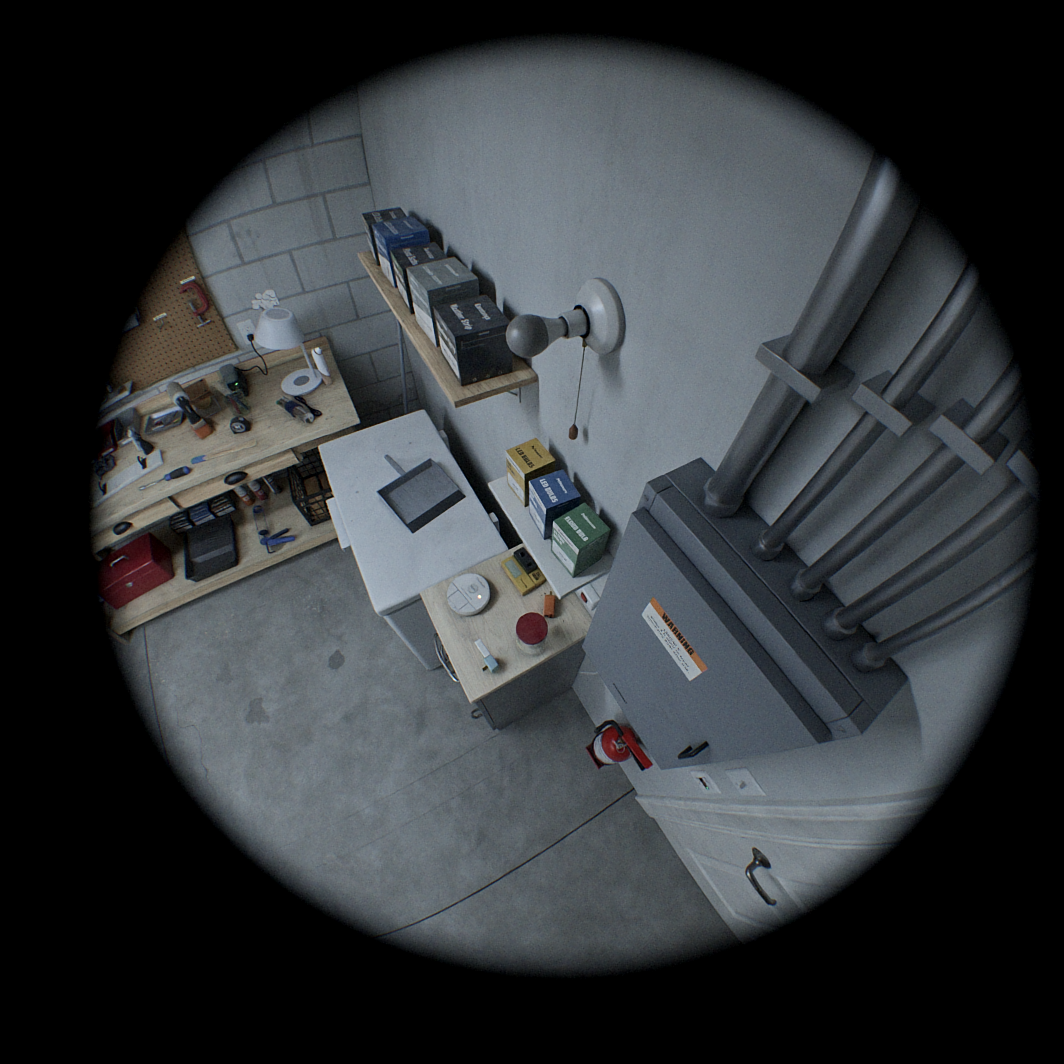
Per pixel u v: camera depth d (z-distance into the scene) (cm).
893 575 34.7
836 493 40.9
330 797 162.0
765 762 72.5
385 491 153.3
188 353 159.4
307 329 186.4
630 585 64.8
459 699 192.2
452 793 168.7
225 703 178.2
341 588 219.2
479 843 158.3
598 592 114.0
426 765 174.3
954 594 33.1
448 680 196.8
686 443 58.3
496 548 145.2
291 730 175.9
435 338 92.7
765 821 77.5
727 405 49.1
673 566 51.4
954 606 29.9
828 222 30.6
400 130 103.3
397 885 145.3
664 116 38.3
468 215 88.8
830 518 42.6
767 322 39.9
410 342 206.9
